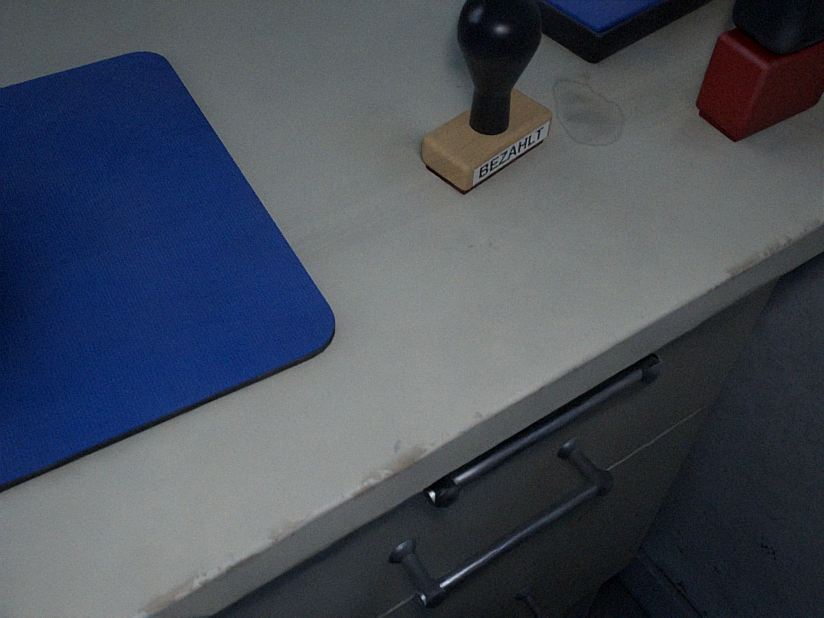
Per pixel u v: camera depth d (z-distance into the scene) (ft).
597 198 1.130
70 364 0.930
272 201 1.114
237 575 0.825
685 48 1.348
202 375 0.924
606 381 1.286
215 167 1.133
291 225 1.087
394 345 0.971
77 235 1.050
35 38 1.328
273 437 0.893
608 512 2.138
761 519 2.471
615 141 1.204
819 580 2.370
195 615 0.830
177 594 0.789
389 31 1.362
